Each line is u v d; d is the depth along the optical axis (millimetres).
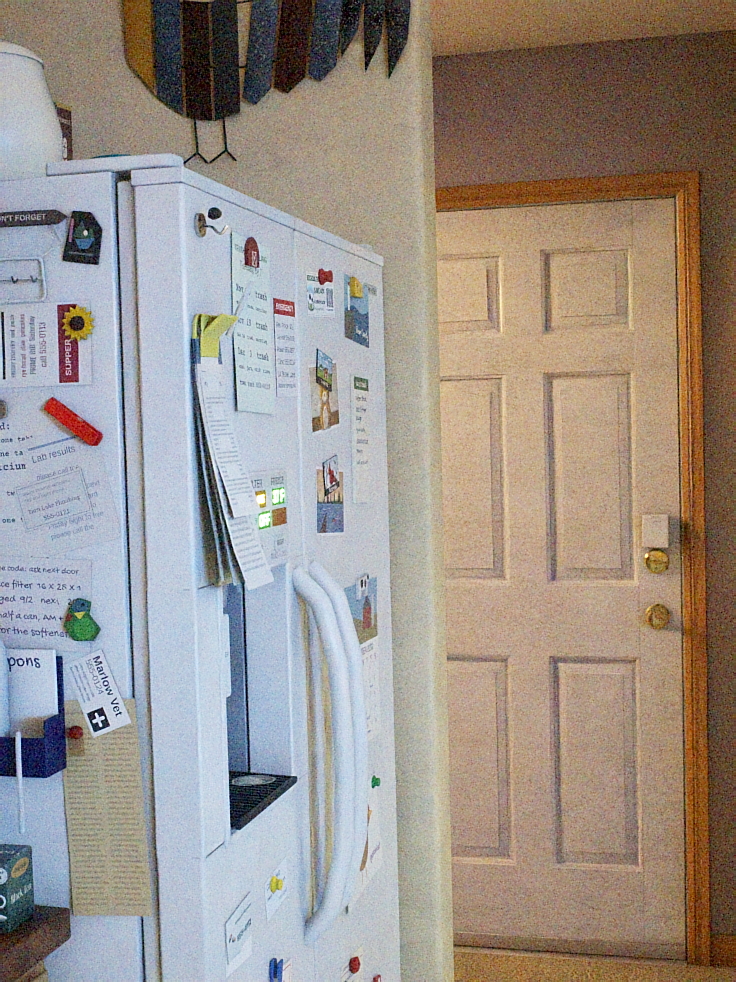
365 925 2227
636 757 3701
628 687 3694
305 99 2462
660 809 3683
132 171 1535
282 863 1823
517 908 3794
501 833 3799
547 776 3754
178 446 1540
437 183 3745
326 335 2059
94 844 1589
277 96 2474
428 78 2478
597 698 3712
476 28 3471
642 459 3648
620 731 3701
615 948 3728
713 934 3661
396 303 2440
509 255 3707
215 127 2506
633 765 3703
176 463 1541
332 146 2454
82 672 1582
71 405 1569
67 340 1565
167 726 1560
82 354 1561
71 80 2571
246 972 1685
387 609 2398
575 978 3603
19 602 1596
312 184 2467
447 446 3777
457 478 3775
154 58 2528
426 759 2470
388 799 2386
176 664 1554
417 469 2446
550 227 3676
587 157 3642
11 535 1595
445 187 3723
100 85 2557
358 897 2180
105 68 2553
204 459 1550
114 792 1580
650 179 3591
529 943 3786
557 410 3702
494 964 3713
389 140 2428
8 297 1582
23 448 1586
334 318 2102
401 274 2435
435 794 2473
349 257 2190
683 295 3589
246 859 1691
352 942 2151
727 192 3559
